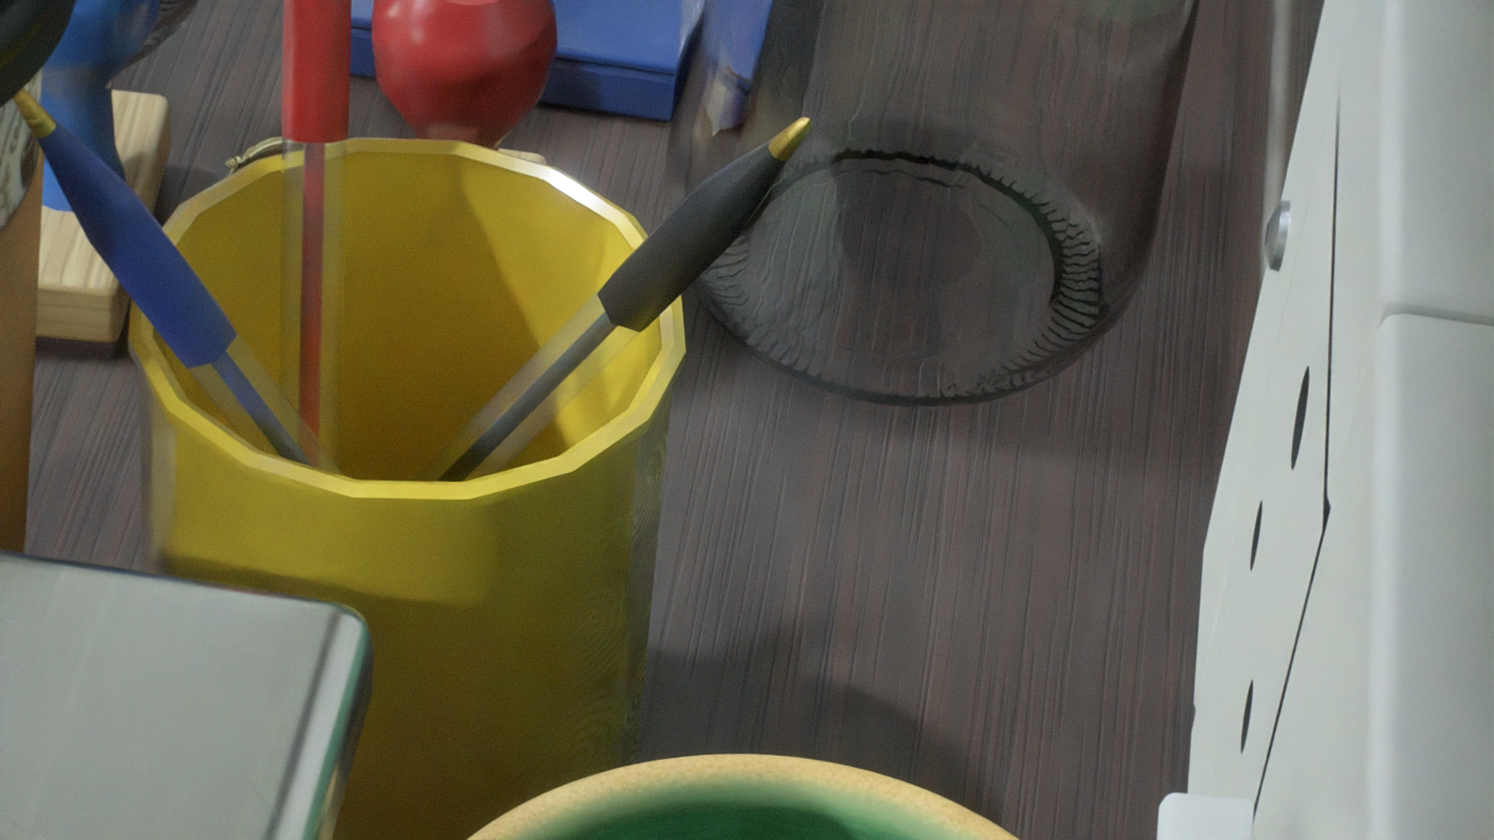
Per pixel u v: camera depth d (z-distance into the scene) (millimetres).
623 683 535
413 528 489
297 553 494
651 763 477
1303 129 315
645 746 575
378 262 544
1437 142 256
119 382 622
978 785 575
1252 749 281
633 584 523
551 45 602
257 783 414
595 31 677
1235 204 656
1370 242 254
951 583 605
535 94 604
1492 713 219
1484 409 237
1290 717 259
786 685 586
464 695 510
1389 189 253
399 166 534
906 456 625
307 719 422
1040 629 600
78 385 621
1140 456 630
